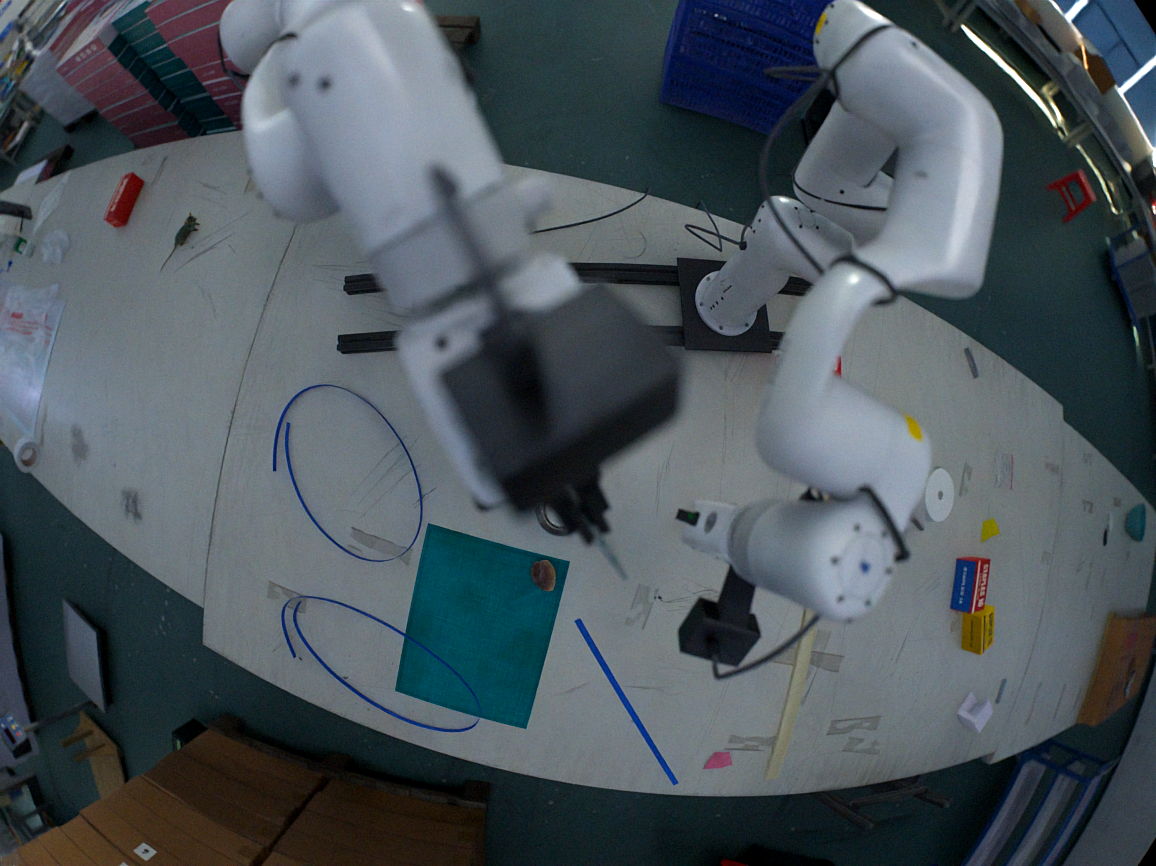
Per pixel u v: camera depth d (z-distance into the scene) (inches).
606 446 5.33
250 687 56.19
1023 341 61.96
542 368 4.96
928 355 32.27
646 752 29.21
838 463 9.27
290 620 30.24
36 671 53.78
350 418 31.78
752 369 32.07
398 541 30.91
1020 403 31.83
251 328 32.58
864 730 28.88
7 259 35.39
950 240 7.14
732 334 30.47
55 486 31.17
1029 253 64.60
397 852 36.91
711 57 53.95
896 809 52.23
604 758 29.19
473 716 29.59
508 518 31.07
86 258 34.10
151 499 31.13
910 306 32.73
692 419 31.70
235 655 29.83
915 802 52.11
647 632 30.22
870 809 52.67
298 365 32.21
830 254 18.95
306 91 4.92
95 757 50.13
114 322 32.99
